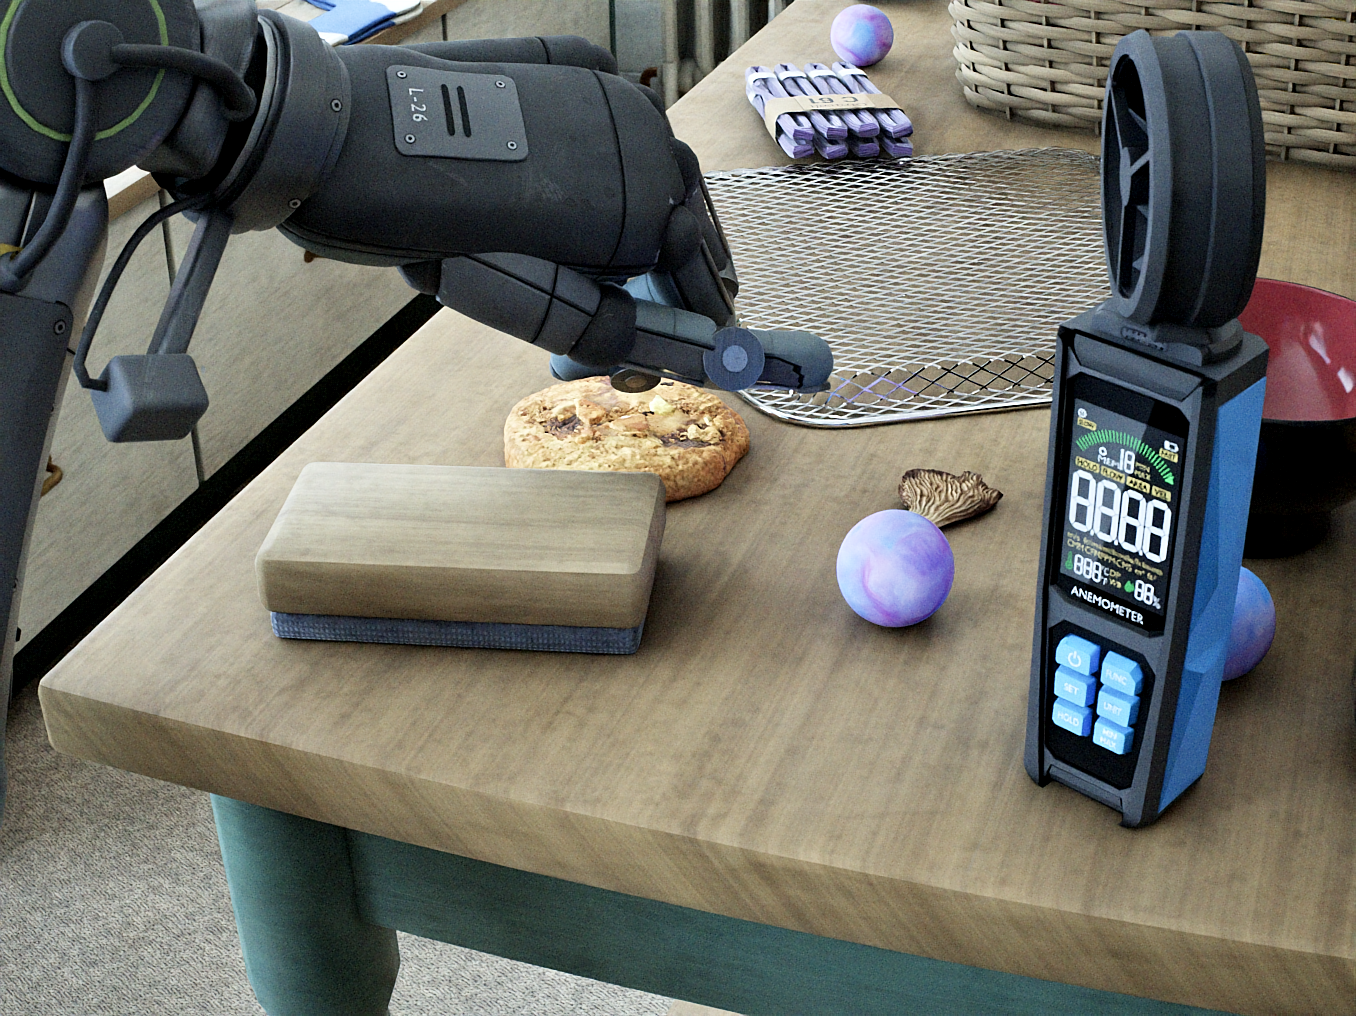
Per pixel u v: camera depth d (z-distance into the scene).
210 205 0.540
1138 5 0.949
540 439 0.693
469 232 0.561
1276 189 0.937
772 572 0.635
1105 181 0.479
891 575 0.584
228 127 0.521
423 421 0.734
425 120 0.558
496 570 0.583
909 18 1.203
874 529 0.590
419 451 0.713
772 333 0.610
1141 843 0.510
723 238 0.639
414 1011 1.487
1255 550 0.631
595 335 0.586
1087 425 0.479
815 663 0.590
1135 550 0.482
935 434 0.716
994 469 0.692
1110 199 0.478
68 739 0.593
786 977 0.596
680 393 0.719
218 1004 1.491
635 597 0.582
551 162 0.569
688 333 0.596
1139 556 0.482
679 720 0.566
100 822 1.693
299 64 0.529
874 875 0.506
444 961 1.537
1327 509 0.608
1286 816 0.517
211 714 0.572
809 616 0.612
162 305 1.930
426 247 0.562
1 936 1.555
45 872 1.631
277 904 0.638
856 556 0.590
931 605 0.591
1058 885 0.497
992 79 1.018
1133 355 0.462
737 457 0.698
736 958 0.599
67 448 1.812
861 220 0.879
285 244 2.143
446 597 0.588
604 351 0.589
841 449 0.707
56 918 1.578
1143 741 0.499
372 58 0.569
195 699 0.579
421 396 0.752
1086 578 0.498
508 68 0.586
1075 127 1.006
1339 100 0.938
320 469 0.636
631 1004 1.491
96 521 1.877
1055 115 1.004
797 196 0.929
